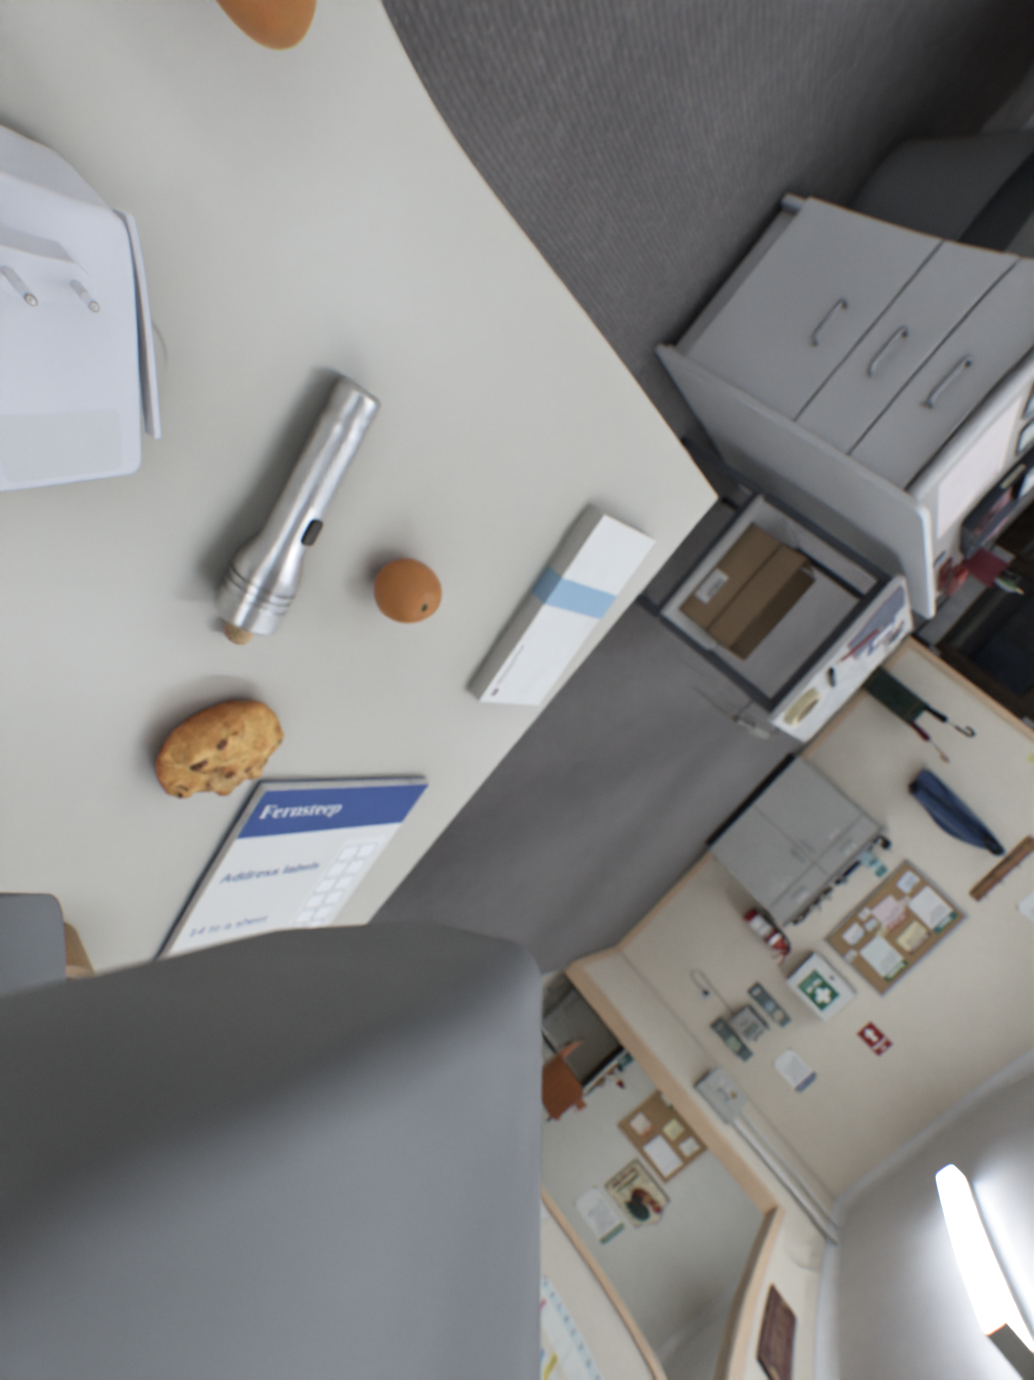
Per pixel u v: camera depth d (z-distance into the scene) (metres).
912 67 1.650
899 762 5.685
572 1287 3.303
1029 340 1.320
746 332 1.600
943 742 5.539
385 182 0.376
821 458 1.516
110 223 0.280
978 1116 4.946
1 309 0.279
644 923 6.552
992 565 1.898
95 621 0.446
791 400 1.531
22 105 0.293
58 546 0.399
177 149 0.318
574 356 0.547
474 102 1.085
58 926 0.108
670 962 6.405
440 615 0.655
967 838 5.311
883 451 1.424
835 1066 5.626
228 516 0.457
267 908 0.785
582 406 0.590
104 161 0.308
